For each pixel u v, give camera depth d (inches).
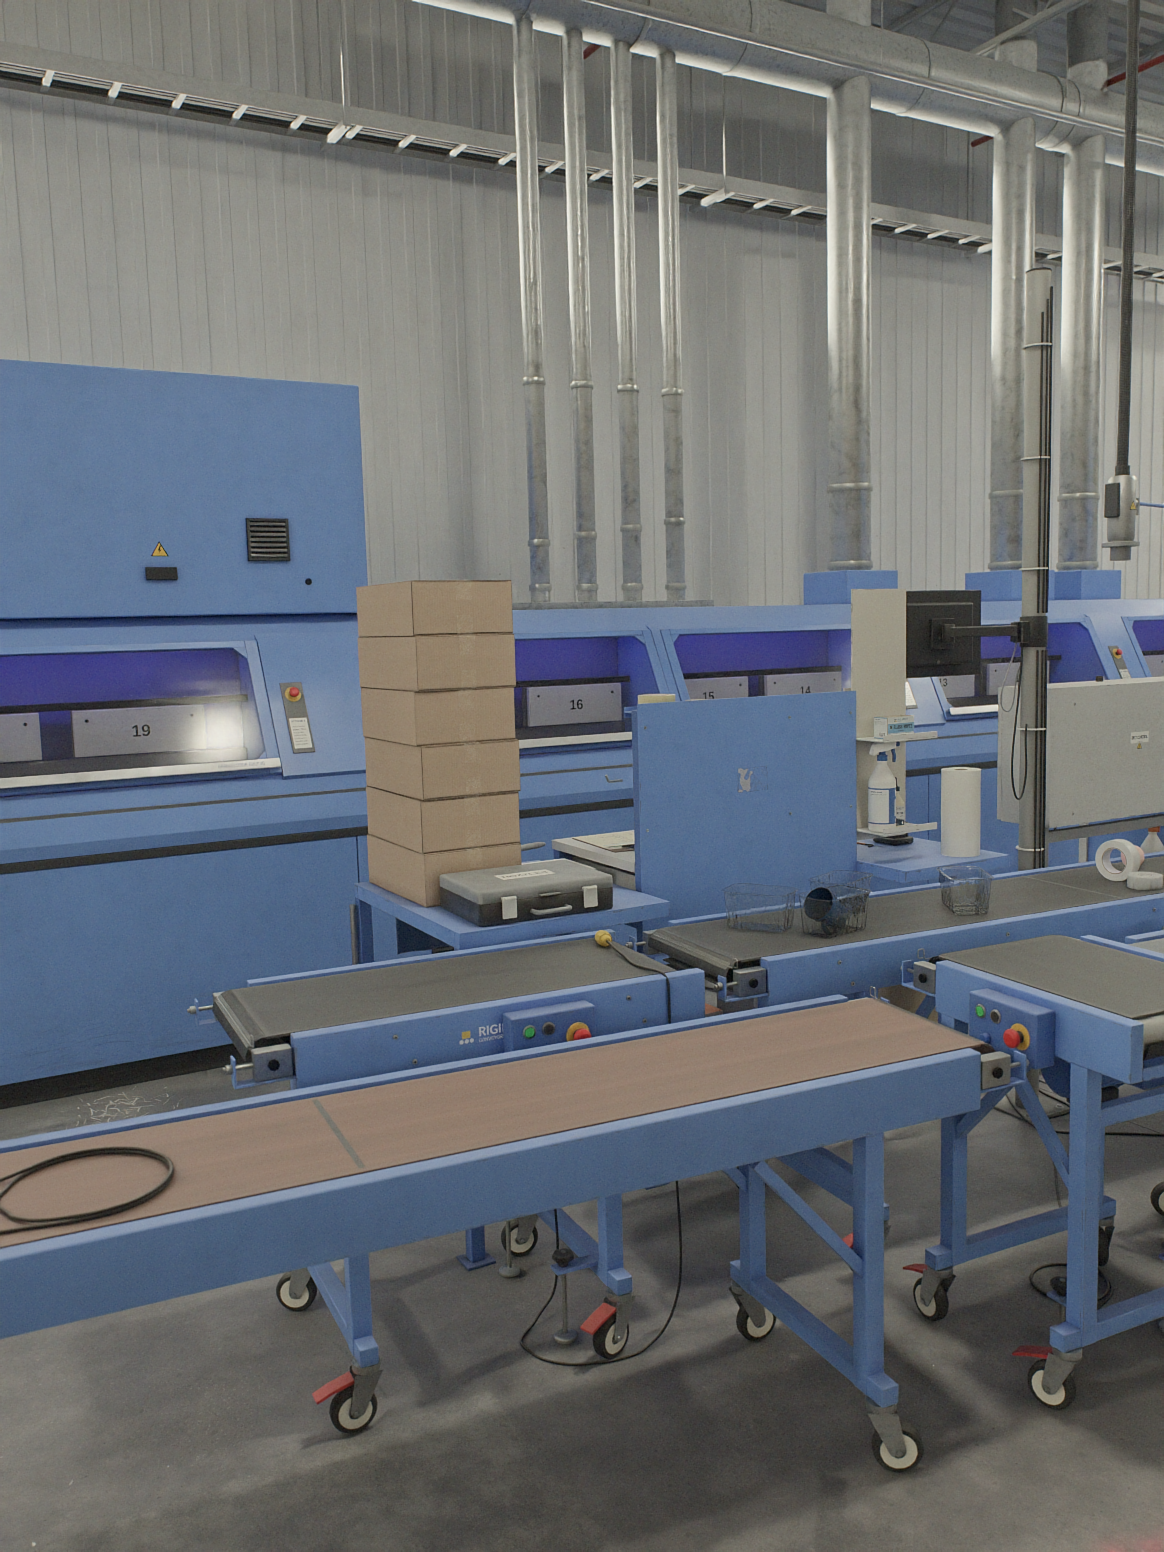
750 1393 109.82
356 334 288.77
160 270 266.89
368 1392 105.41
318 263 283.10
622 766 226.21
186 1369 115.65
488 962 123.51
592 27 242.41
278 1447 104.20
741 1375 112.48
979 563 391.60
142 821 185.65
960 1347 115.92
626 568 259.88
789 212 327.17
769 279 343.53
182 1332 121.83
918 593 166.43
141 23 260.87
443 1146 85.57
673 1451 102.38
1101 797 181.03
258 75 273.18
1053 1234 136.62
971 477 386.21
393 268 291.68
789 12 259.25
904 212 335.38
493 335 305.33
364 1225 80.17
